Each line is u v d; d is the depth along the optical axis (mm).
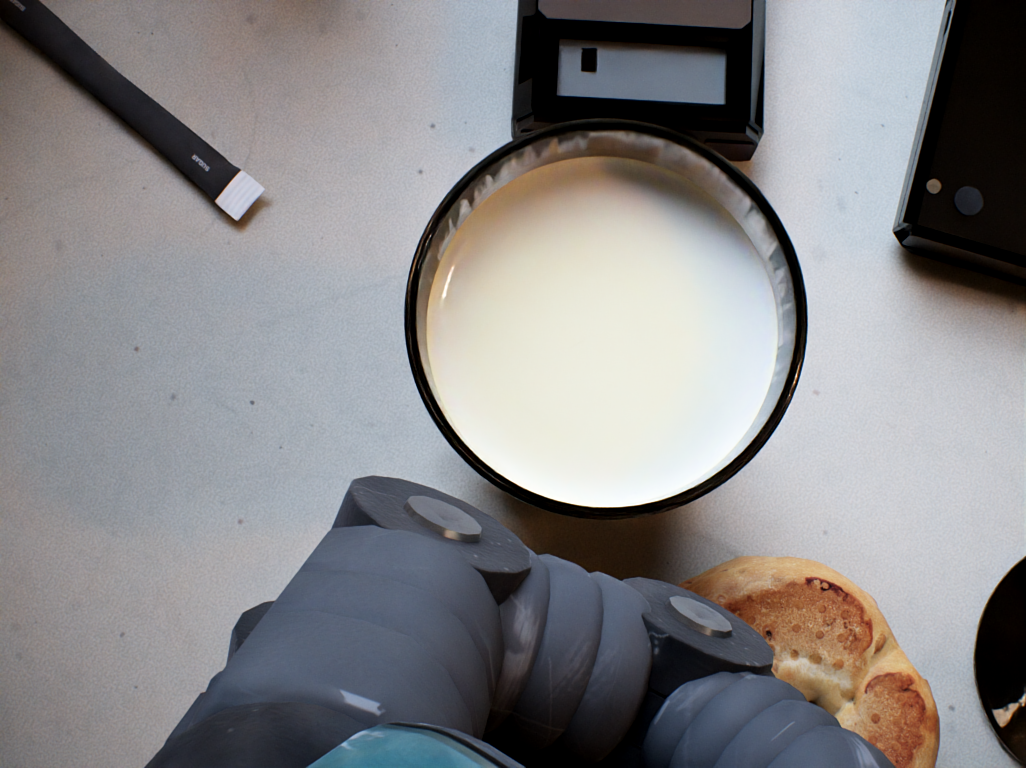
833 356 401
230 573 392
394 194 407
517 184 290
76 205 407
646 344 287
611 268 290
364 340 401
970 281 404
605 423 285
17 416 399
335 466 396
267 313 403
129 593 392
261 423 398
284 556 393
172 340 402
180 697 387
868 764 92
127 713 387
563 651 97
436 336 286
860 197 407
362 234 406
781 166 408
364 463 397
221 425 398
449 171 408
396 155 409
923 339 401
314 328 402
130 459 397
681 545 393
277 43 414
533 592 97
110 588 392
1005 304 403
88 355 401
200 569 392
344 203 407
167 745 64
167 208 407
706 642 100
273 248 405
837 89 412
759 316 287
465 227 289
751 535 393
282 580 392
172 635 390
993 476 396
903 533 393
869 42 414
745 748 94
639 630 99
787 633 362
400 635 76
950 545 393
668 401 286
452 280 289
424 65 413
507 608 96
